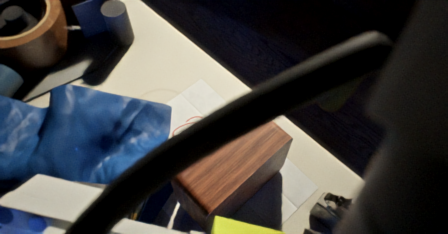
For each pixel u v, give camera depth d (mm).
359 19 1513
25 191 143
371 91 1325
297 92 53
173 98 410
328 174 367
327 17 1515
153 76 426
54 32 403
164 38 457
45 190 148
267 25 1485
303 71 54
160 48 449
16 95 406
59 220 130
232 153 298
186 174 288
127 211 60
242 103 55
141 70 431
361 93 1319
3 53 385
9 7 408
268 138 306
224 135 56
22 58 396
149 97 411
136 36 458
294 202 351
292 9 1536
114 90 415
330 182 363
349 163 1176
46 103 405
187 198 285
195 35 1450
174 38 458
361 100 1303
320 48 1427
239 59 1391
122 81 422
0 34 408
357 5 1458
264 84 55
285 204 350
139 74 428
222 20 1495
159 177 57
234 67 1370
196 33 1456
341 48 53
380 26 1465
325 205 314
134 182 58
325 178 365
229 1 1554
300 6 1546
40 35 388
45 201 139
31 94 407
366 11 1444
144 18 475
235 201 310
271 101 54
